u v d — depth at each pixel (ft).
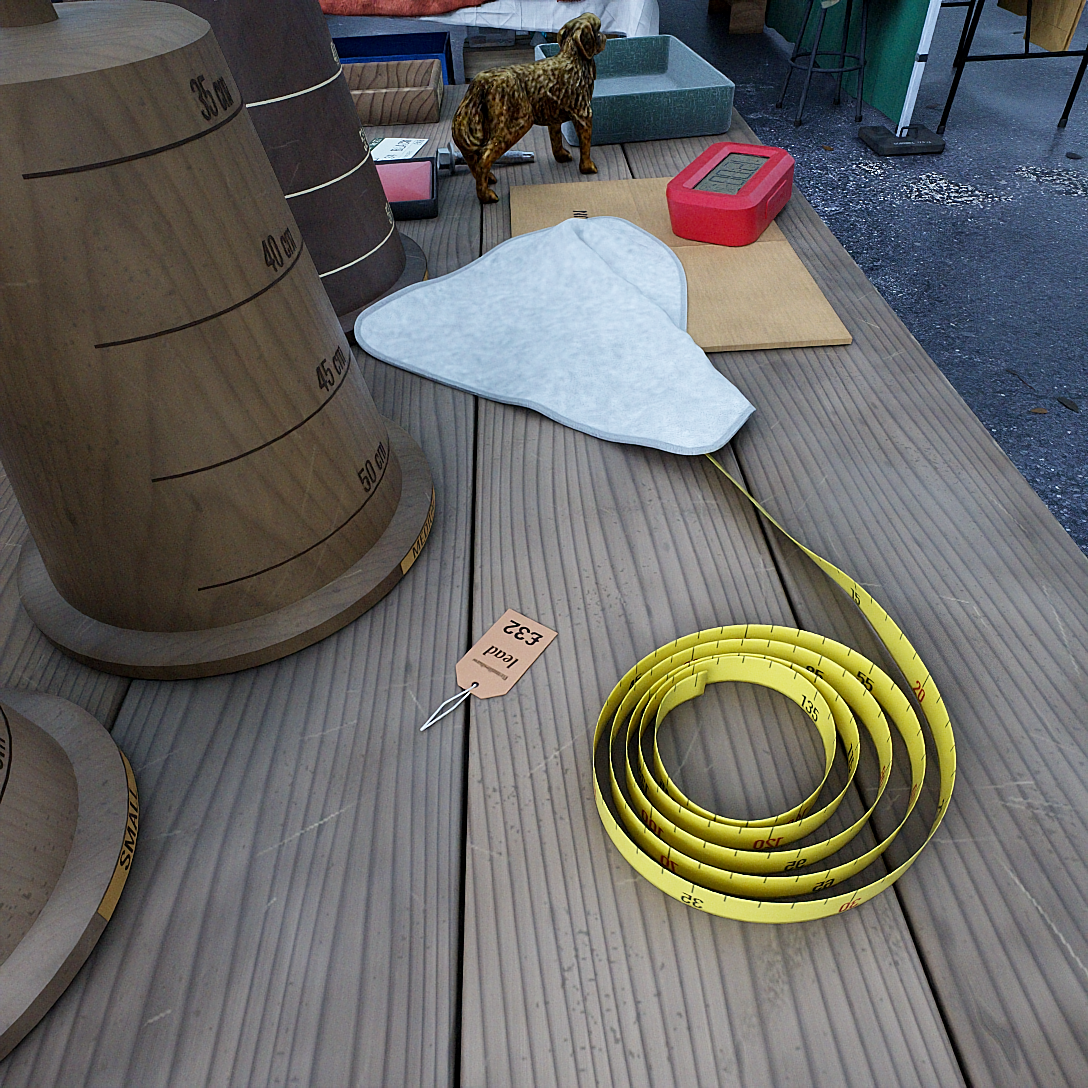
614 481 1.303
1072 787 0.882
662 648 0.983
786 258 1.856
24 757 0.800
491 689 1.003
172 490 0.915
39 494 0.938
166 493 0.915
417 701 0.997
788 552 1.168
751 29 14.829
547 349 1.553
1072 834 0.843
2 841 0.738
